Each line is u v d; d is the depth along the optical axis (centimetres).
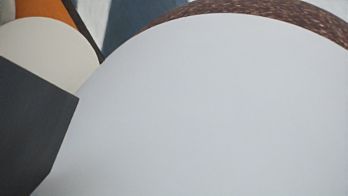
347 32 11.7
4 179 5.7
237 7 11.5
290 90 9.0
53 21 29.3
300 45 10.3
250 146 7.7
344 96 9.5
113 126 8.2
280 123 8.3
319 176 7.7
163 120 8.0
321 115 8.8
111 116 8.5
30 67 28.6
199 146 7.5
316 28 11.2
